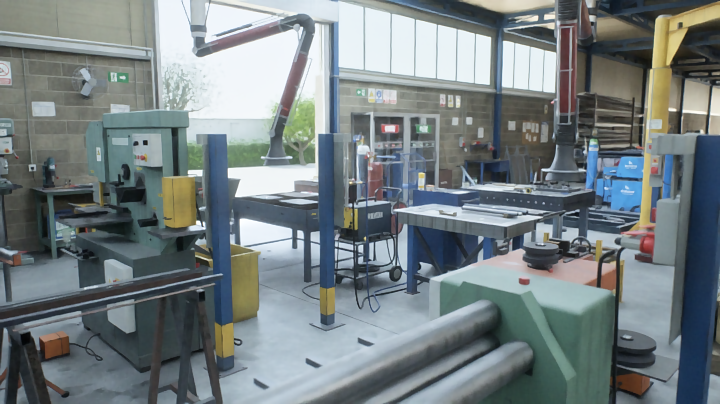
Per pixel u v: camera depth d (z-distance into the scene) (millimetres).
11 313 2292
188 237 3610
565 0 4301
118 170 4078
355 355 1435
